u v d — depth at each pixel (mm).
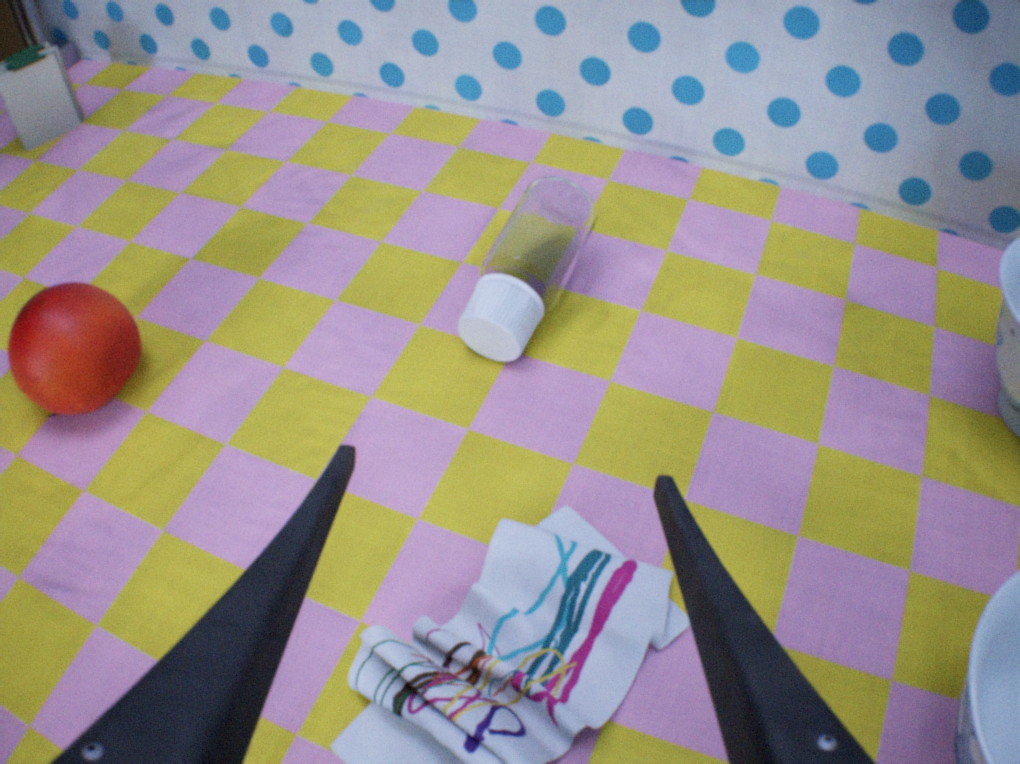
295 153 446
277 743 240
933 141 353
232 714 96
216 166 443
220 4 469
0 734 239
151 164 450
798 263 372
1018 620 204
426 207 408
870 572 269
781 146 394
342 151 445
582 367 335
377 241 392
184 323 362
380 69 462
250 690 104
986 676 214
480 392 329
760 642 119
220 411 327
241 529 291
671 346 341
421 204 410
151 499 301
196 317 364
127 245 402
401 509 295
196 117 481
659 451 307
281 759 237
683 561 151
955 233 383
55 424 326
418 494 299
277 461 310
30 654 258
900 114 352
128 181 440
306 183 427
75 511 298
